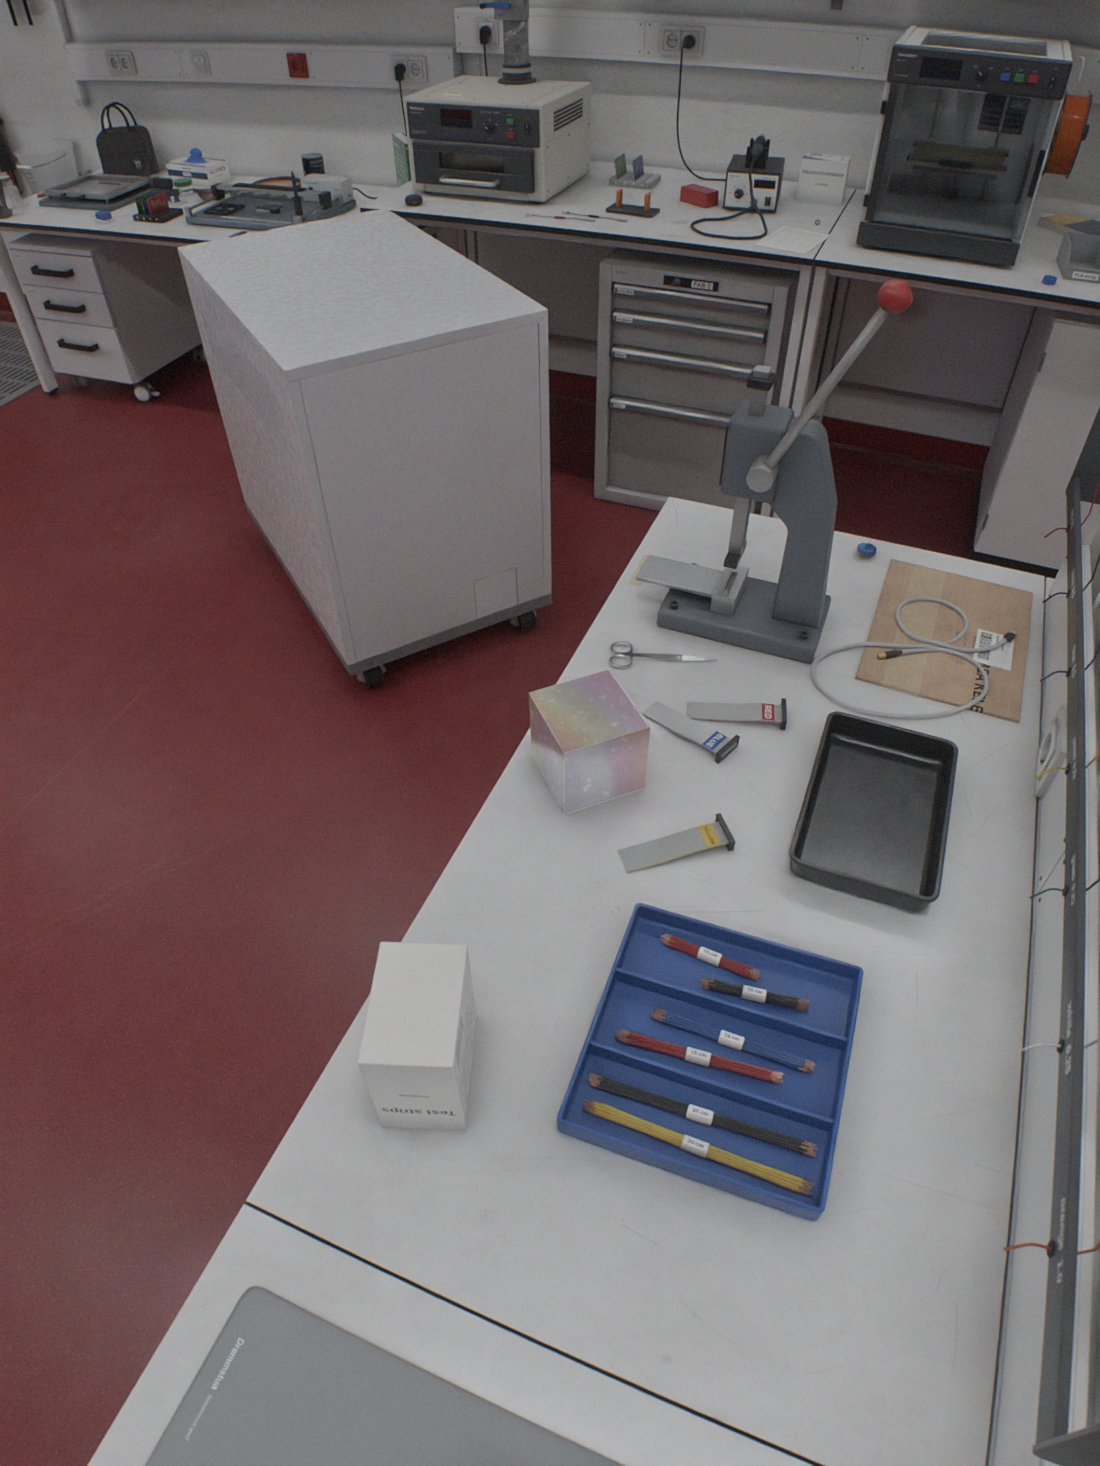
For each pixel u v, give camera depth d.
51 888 2.064
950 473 3.333
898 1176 0.756
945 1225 0.727
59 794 2.267
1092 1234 0.628
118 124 3.707
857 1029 0.852
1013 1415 0.600
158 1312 1.457
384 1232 0.731
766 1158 0.766
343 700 2.498
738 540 1.195
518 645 2.654
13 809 2.233
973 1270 0.703
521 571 2.498
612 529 3.077
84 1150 1.645
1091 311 2.234
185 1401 0.644
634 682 1.198
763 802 1.051
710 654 1.236
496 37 2.899
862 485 3.272
